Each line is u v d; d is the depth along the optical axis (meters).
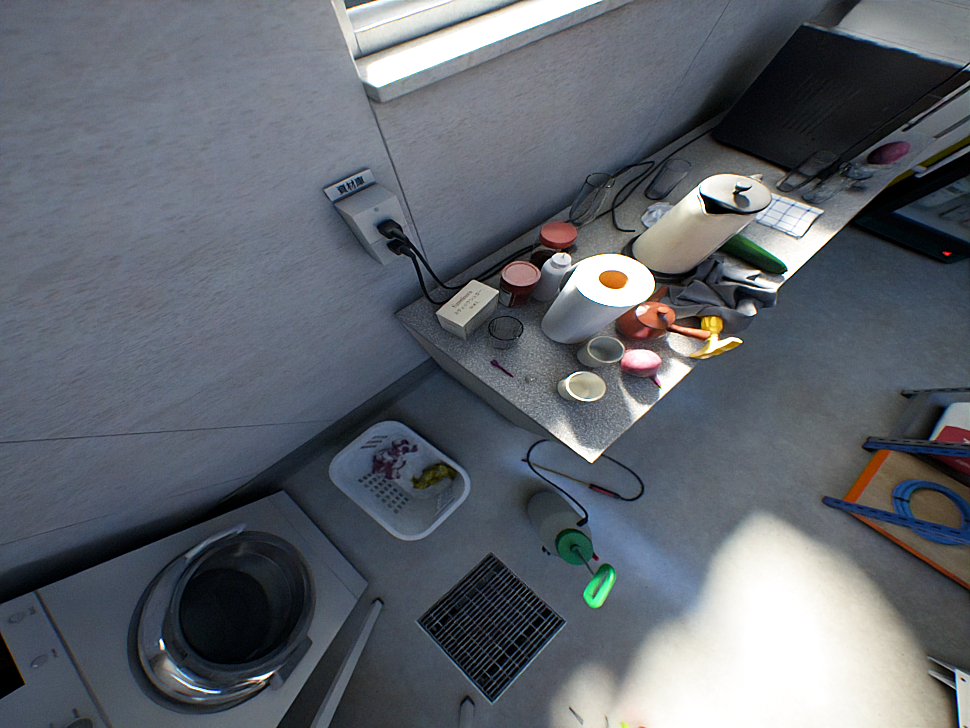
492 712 0.992
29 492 0.434
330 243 0.410
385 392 1.241
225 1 0.191
